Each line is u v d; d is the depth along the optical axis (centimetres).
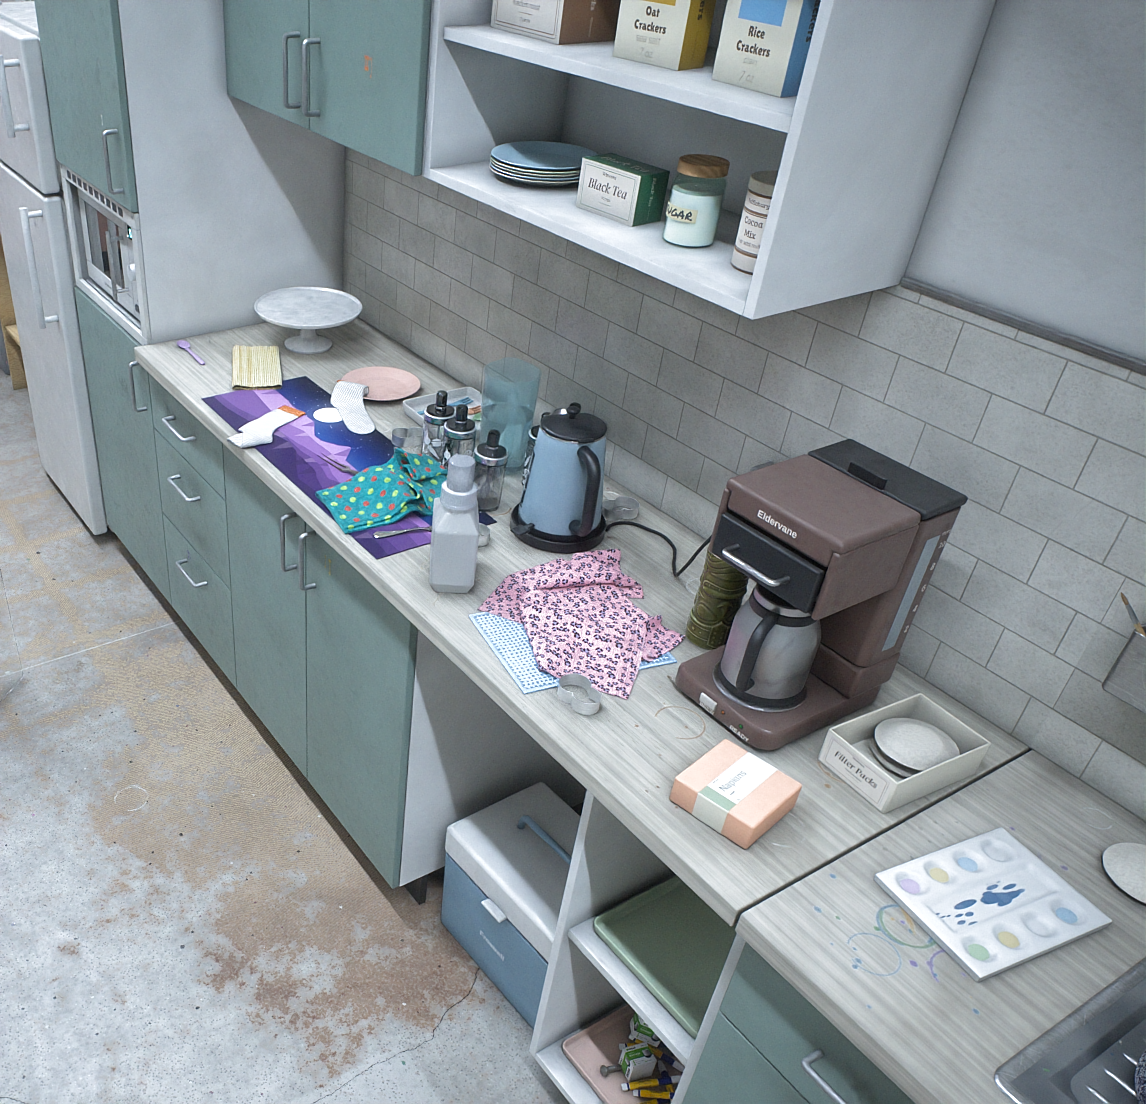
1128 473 137.1
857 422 168.8
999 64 136.5
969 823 147.8
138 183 250.5
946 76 137.2
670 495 209.2
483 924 227.4
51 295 320.3
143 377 282.0
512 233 226.2
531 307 228.1
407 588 189.8
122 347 289.6
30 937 240.3
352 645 219.2
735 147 172.9
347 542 201.4
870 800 150.0
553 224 171.1
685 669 166.5
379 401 250.0
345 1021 225.2
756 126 168.4
